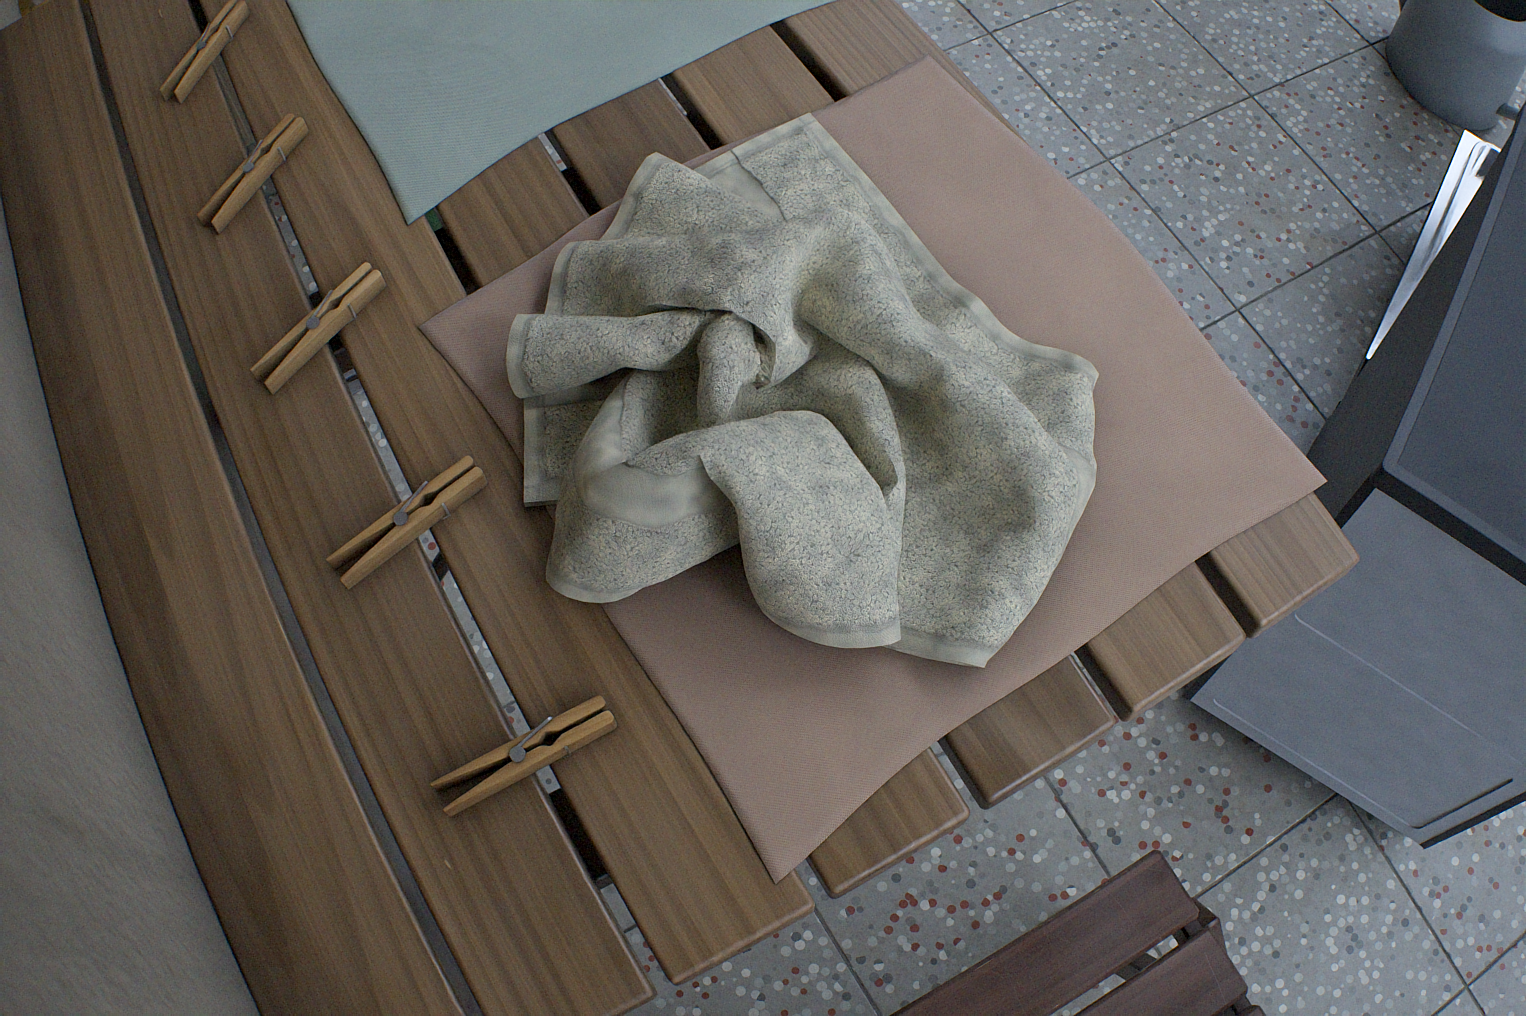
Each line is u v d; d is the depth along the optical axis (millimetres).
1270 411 1371
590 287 543
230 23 640
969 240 573
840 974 1142
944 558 499
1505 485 723
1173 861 1174
